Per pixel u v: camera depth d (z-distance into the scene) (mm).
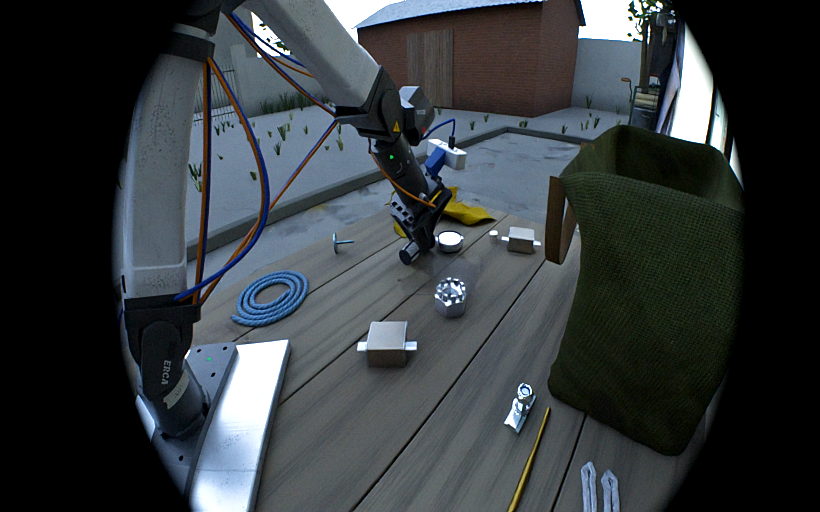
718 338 195
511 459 274
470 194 3202
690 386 217
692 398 220
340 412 319
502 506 241
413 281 515
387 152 426
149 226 204
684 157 413
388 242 631
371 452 283
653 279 220
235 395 311
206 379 314
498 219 714
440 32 8836
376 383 350
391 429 303
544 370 359
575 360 288
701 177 415
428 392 339
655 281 220
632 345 241
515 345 393
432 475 265
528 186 3384
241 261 2167
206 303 469
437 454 281
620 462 261
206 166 218
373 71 348
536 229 668
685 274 206
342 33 309
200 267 235
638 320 233
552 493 246
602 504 232
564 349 296
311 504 242
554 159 4365
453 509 241
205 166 217
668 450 248
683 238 205
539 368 362
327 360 378
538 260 562
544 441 287
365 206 2981
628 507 225
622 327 244
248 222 2506
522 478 253
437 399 331
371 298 479
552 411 313
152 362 210
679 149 410
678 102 2118
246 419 289
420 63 9745
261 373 338
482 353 384
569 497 242
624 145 476
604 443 279
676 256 209
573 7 8551
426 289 496
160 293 215
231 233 2406
